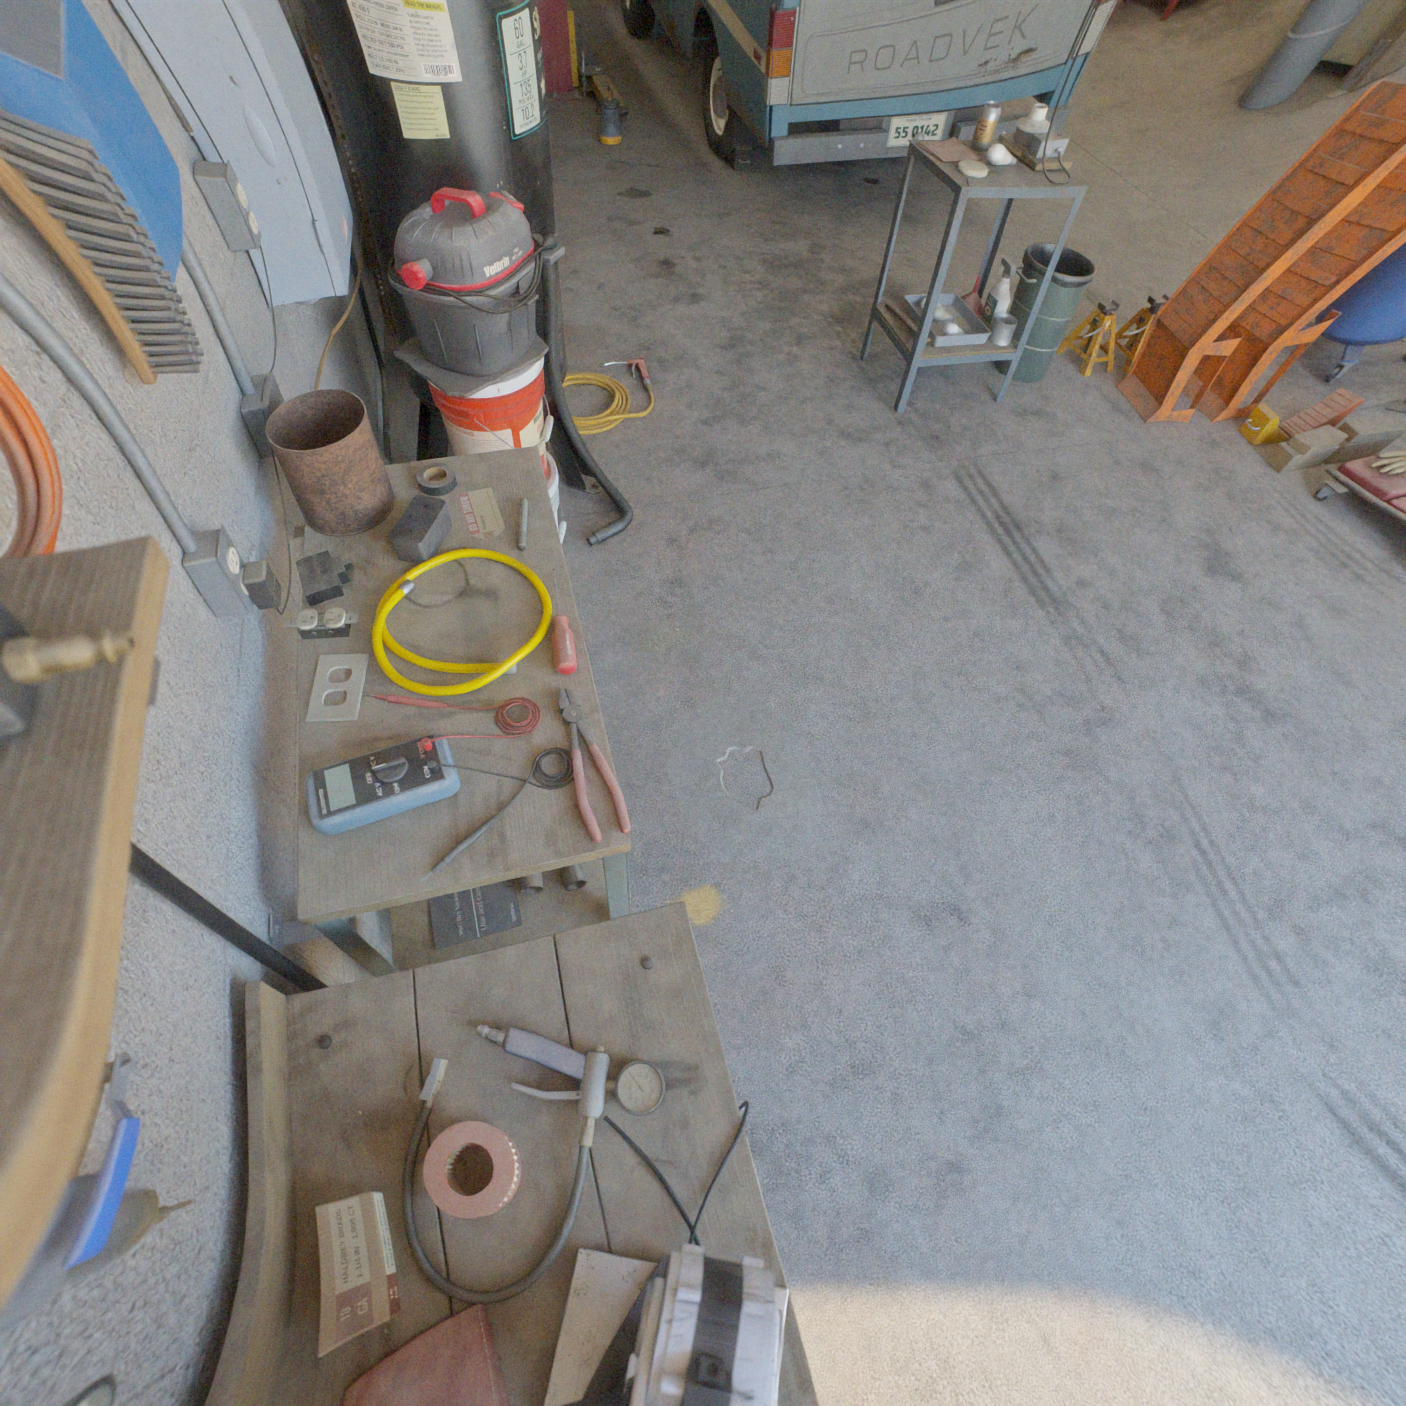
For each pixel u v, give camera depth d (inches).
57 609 10.97
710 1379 14.50
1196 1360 54.72
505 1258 28.08
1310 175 98.27
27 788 9.32
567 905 50.42
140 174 33.98
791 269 138.81
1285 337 109.04
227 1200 26.46
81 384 26.64
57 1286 16.74
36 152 24.89
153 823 27.45
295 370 60.71
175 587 33.00
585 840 37.06
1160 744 84.38
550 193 75.51
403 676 41.94
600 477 99.59
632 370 117.15
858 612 93.13
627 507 99.31
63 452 25.45
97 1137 21.07
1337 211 95.55
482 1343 26.22
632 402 114.03
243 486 44.29
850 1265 56.13
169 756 29.82
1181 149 185.90
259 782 39.13
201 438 38.44
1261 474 114.04
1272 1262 58.00
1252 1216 59.21
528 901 50.46
